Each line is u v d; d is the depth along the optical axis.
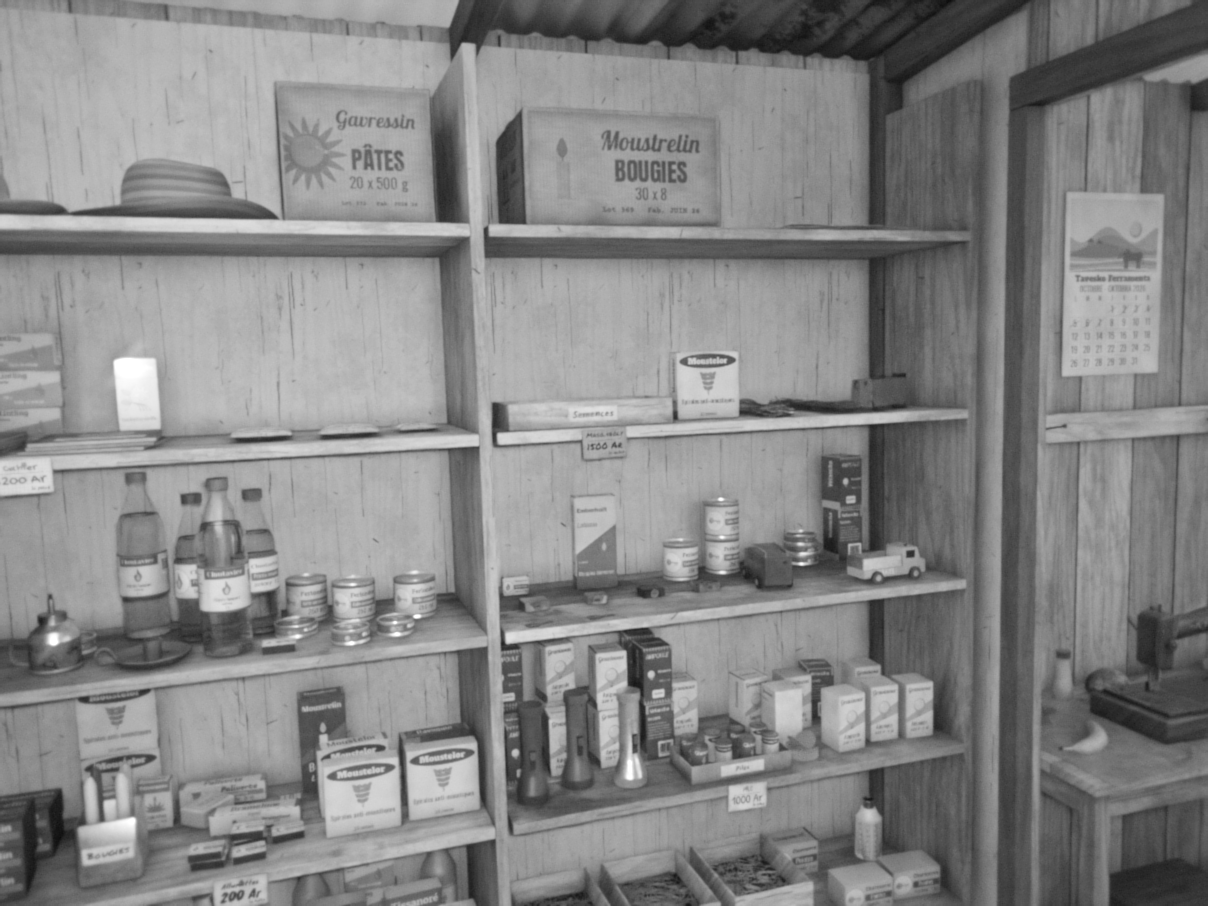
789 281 2.120
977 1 1.813
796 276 2.124
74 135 1.665
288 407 1.815
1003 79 1.823
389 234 1.524
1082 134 2.332
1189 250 2.468
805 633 2.215
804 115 2.094
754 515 2.146
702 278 2.054
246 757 1.850
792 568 2.071
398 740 1.940
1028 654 1.831
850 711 1.941
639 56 1.968
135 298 1.718
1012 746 1.852
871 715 1.984
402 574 1.808
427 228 1.541
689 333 2.057
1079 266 2.360
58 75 1.650
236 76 1.736
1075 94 1.659
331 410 1.840
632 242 1.715
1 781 1.722
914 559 1.941
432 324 1.885
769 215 2.090
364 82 1.805
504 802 1.676
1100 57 1.563
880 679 2.024
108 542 1.740
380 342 1.857
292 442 1.539
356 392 1.852
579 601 1.842
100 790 1.569
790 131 2.087
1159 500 2.516
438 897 1.845
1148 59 1.480
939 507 2.003
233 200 1.480
